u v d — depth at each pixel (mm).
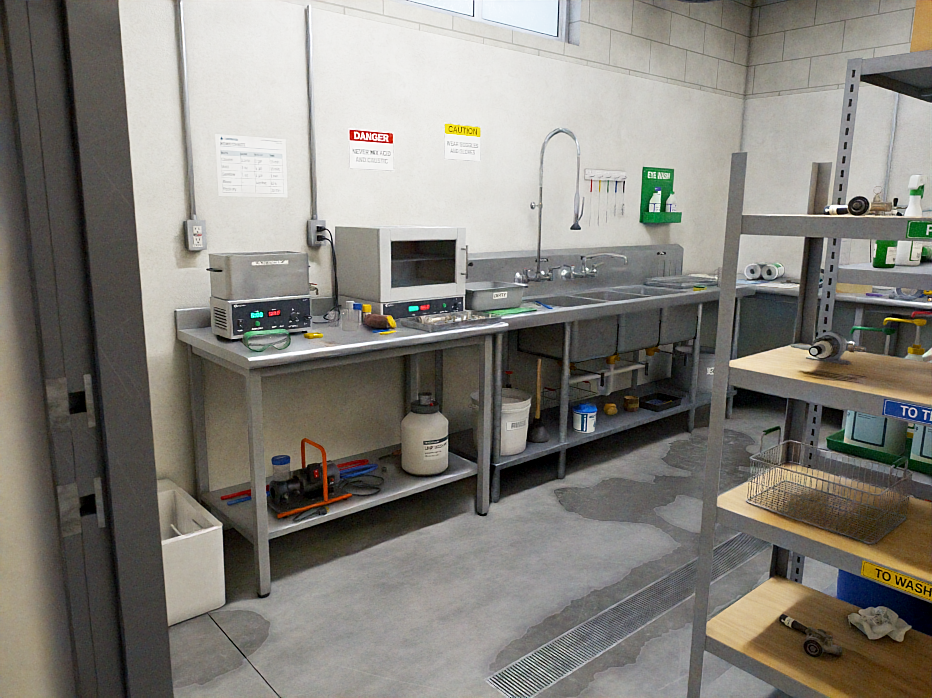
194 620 2379
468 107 3551
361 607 2467
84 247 870
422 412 3061
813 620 1899
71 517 908
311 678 2094
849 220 1445
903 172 4511
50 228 843
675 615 2441
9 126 837
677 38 4596
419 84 3337
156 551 973
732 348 4644
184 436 2859
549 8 3973
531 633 2328
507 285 3625
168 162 2655
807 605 1971
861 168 4695
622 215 4461
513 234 3895
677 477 3697
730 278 1655
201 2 2643
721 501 1787
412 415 3085
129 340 907
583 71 4059
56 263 853
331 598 2521
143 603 972
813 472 1992
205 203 2768
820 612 1937
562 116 4003
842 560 1539
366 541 2952
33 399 898
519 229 3920
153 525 965
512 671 2138
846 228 1452
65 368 877
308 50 2931
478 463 3174
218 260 2514
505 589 2594
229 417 2973
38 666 952
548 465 3847
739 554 2880
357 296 3026
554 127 3975
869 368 1684
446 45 3403
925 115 4383
